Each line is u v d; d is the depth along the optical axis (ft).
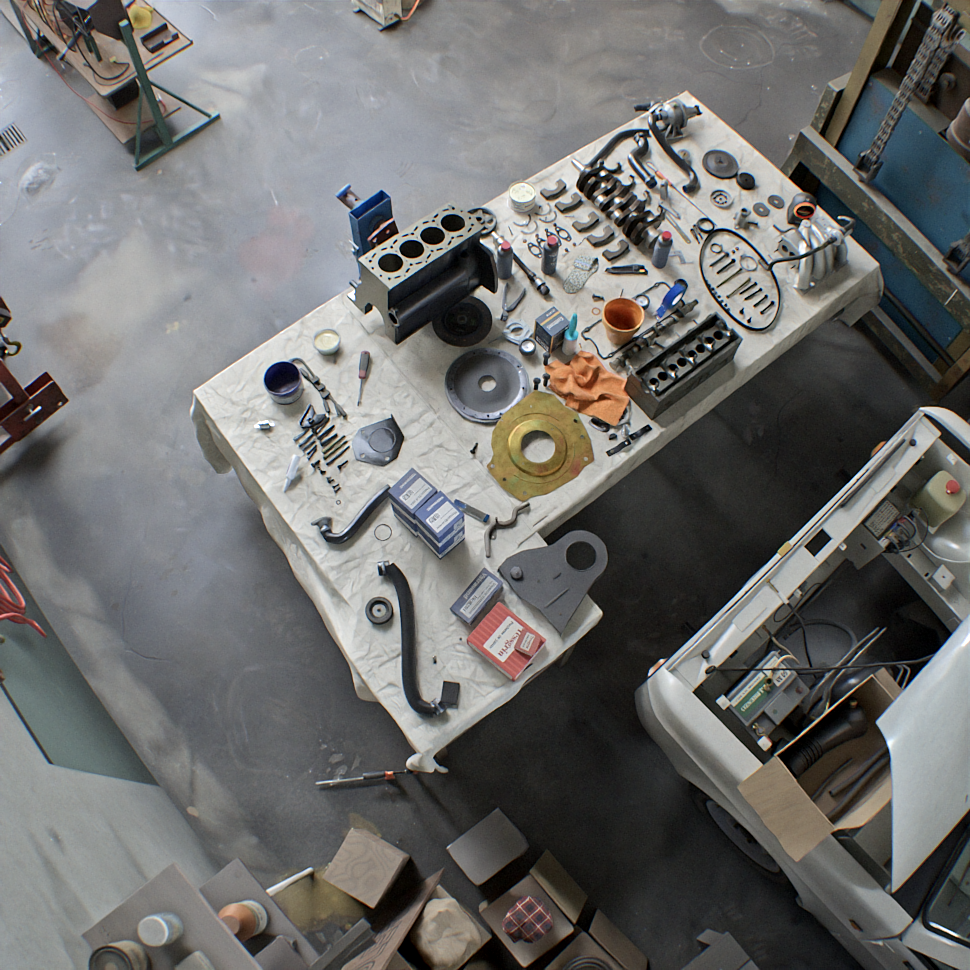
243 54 15.409
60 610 11.735
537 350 10.312
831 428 12.898
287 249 13.799
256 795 10.979
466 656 9.094
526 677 9.028
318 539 9.488
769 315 10.559
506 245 10.111
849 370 13.249
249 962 5.581
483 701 8.935
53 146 14.654
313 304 13.446
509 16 15.814
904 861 7.555
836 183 11.780
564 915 10.545
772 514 12.413
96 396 12.871
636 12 15.965
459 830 10.897
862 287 11.045
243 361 10.203
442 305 10.059
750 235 10.972
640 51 15.546
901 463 10.018
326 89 15.049
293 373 10.135
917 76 9.393
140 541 12.107
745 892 10.644
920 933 7.668
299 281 13.589
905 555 10.681
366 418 9.980
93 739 9.755
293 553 9.890
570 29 15.714
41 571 11.919
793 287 10.682
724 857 10.804
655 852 10.827
